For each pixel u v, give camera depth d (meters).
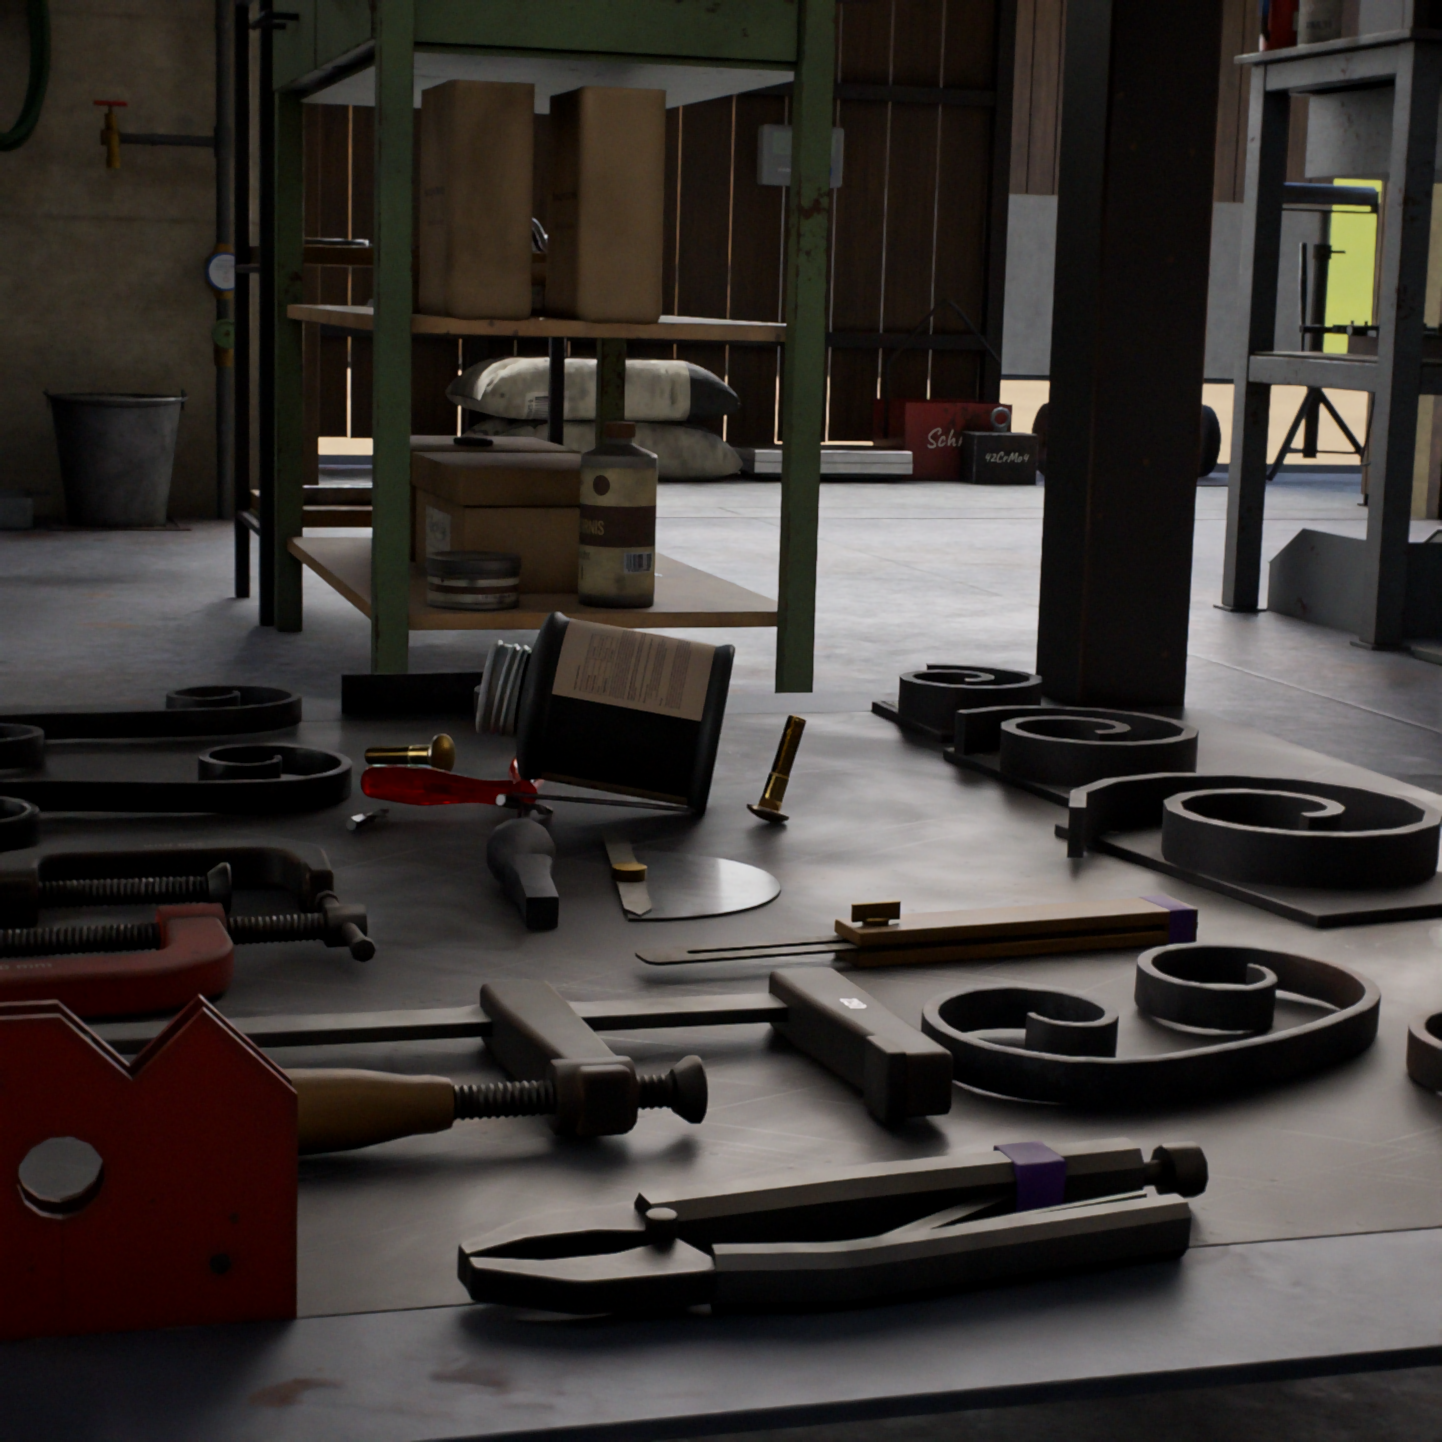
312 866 1.143
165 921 1.044
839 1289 0.713
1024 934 1.107
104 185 5.144
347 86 3.201
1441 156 3.739
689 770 1.355
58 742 1.545
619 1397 0.657
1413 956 1.126
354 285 6.769
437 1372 0.669
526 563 3.002
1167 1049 0.976
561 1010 0.918
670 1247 0.719
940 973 1.076
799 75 2.795
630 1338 0.694
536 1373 0.670
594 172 2.770
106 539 4.786
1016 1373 0.678
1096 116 1.741
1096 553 1.772
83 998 0.971
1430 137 3.642
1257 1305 0.729
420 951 1.088
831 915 1.170
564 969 1.065
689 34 2.757
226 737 1.577
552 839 1.314
